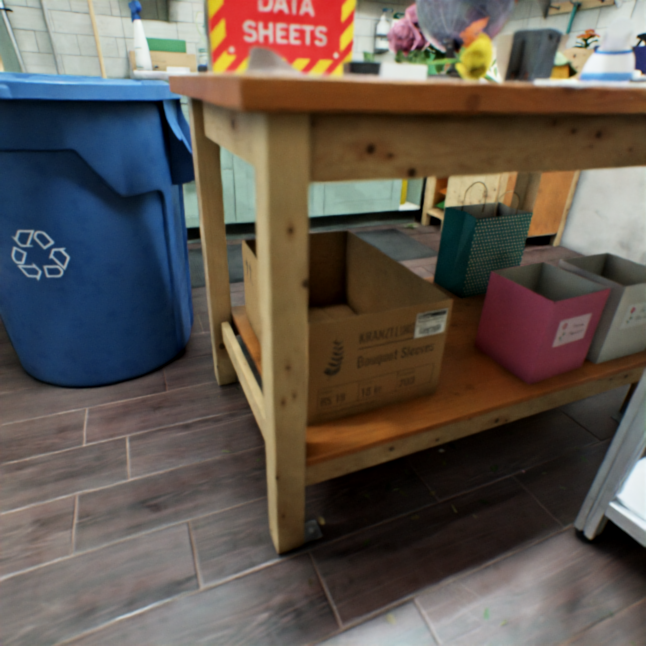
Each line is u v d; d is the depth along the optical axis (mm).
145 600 825
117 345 1343
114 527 956
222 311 1296
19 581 851
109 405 1313
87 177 1103
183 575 868
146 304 1354
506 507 1034
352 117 570
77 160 1075
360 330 838
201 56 2619
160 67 2439
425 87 541
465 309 1396
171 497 1031
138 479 1074
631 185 2352
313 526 971
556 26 2599
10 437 1184
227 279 1257
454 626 801
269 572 879
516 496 1063
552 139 714
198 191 1134
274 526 889
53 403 1313
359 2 2927
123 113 1091
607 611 836
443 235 1498
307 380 848
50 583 848
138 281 1305
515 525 992
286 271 620
